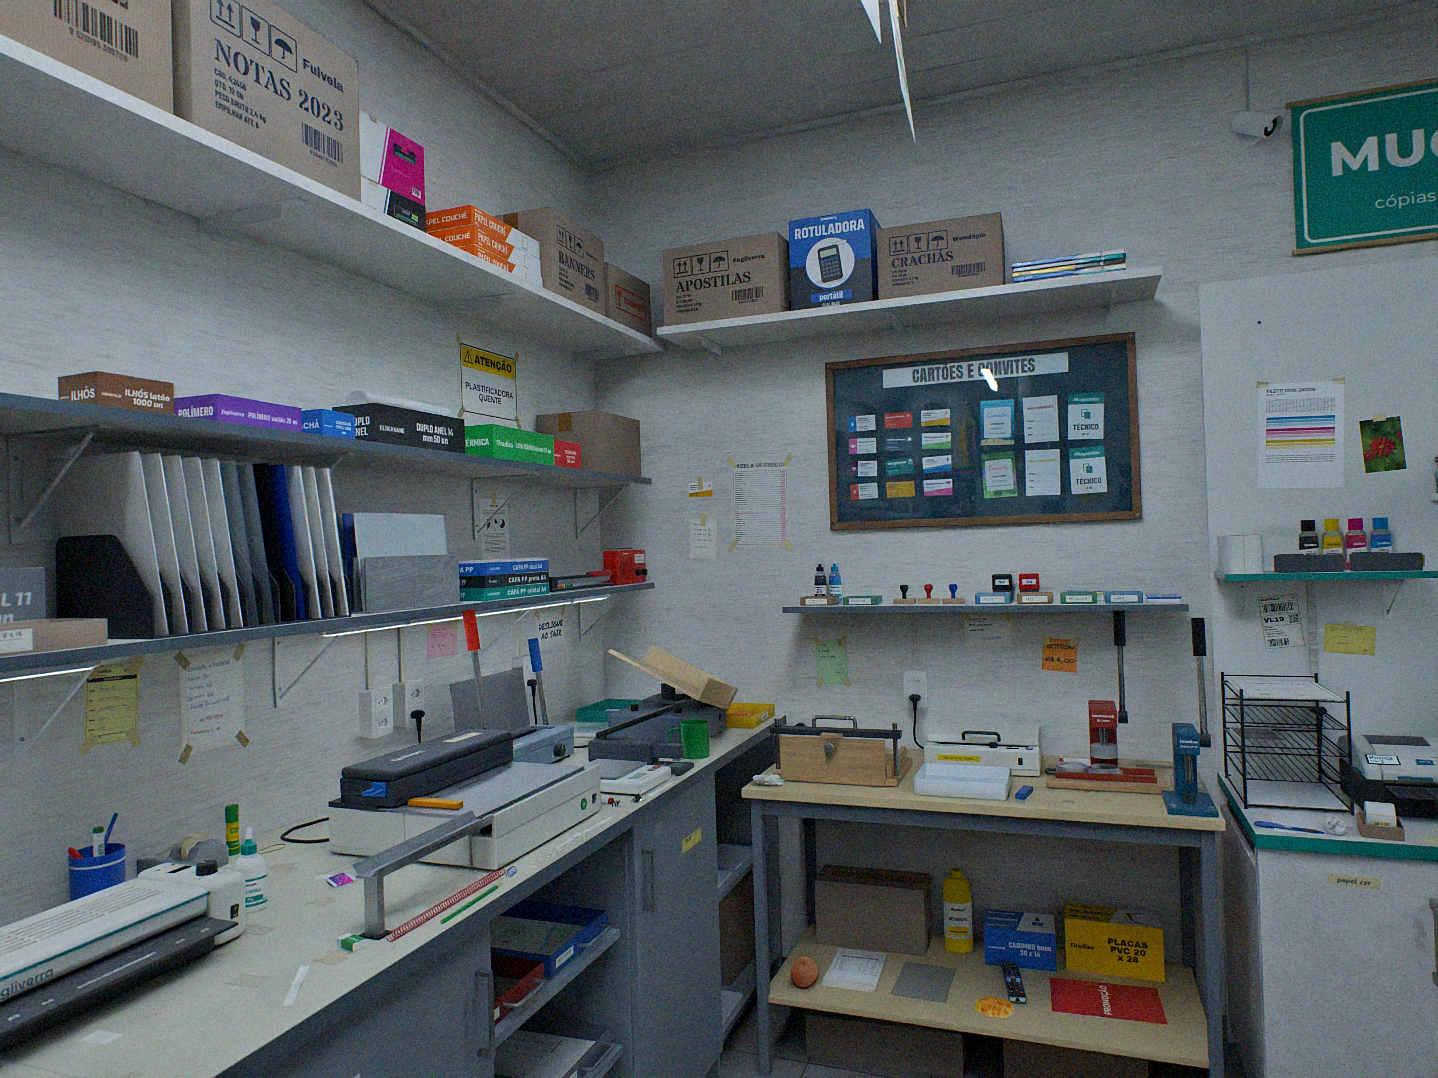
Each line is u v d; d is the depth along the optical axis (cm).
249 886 153.1
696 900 242.7
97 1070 107.0
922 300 274.1
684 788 232.1
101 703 165.7
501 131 291.4
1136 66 279.6
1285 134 265.8
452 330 264.6
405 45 249.7
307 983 127.3
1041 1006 249.6
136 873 170.8
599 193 343.3
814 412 314.4
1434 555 251.5
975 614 295.6
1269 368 265.4
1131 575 279.8
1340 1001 208.8
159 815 175.5
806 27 256.5
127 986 125.5
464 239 232.9
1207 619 272.6
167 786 177.2
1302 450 262.4
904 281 278.1
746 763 318.2
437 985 145.0
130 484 148.1
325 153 181.6
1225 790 255.7
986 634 294.4
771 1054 260.9
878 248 280.6
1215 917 220.1
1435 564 251.5
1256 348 266.5
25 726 152.7
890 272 279.4
